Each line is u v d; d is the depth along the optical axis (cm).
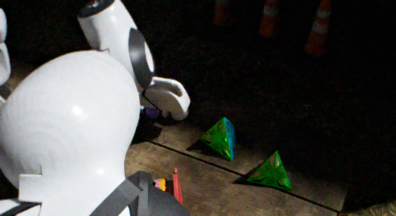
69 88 20.3
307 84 202.1
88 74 22.8
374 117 185.9
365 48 223.5
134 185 20.6
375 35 233.9
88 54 27.2
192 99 80.4
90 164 21.2
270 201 64.4
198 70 212.3
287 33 233.5
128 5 268.8
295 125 74.8
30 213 19.6
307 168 68.3
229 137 68.7
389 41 229.8
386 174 163.9
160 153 71.7
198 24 243.2
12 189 68.4
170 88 64.1
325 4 184.5
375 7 260.4
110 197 19.7
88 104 20.6
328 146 71.2
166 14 255.5
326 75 206.0
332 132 180.0
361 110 189.1
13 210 19.4
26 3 294.1
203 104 79.3
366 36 232.7
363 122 183.8
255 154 70.6
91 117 20.6
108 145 22.0
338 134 179.2
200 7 259.7
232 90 200.4
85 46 236.3
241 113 77.3
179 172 68.9
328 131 180.5
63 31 252.3
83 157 20.8
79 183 21.0
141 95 66.5
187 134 74.3
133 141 73.9
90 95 21.2
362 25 241.7
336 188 65.4
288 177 67.2
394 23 245.8
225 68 212.5
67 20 262.6
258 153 70.7
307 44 213.9
